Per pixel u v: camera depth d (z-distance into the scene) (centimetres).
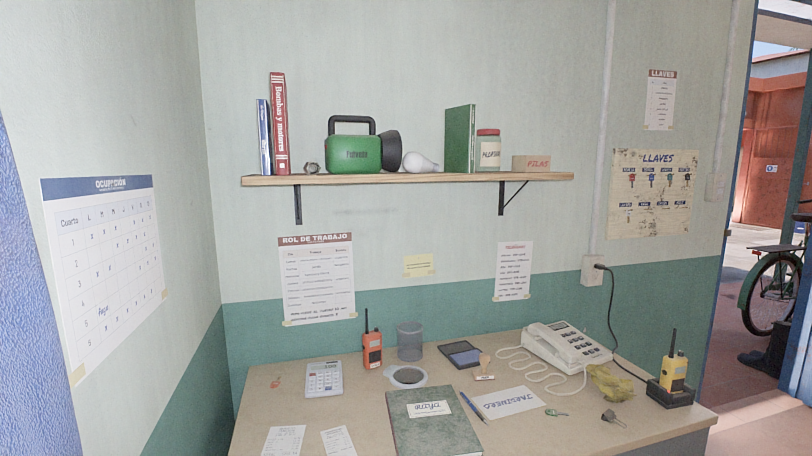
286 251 107.6
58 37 36.9
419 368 106.5
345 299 114.9
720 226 154.3
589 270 134.0
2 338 22.1
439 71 110.4
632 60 128.0
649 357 156.2
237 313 106.9
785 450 166.3
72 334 36.9
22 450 21.8
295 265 109.0
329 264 111.6
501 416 86.8
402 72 107.6
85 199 40.6
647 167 135.9
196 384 77.2
